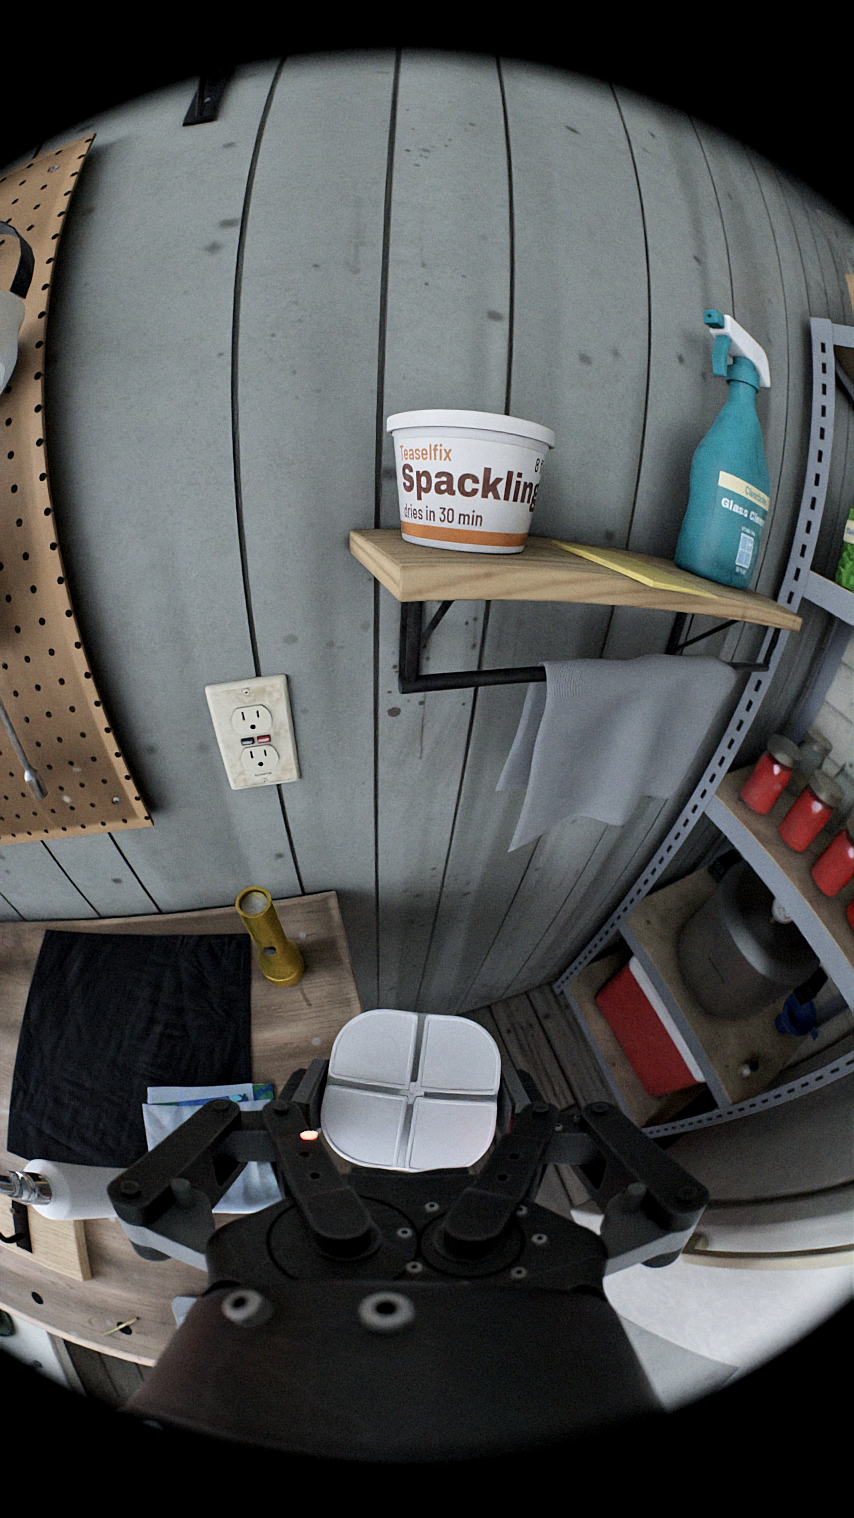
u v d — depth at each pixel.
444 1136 0.101
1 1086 0.217
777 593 0.418
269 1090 0.308
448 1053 0.123
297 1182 0.057
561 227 0.112
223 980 0.402
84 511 0.198
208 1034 0.348
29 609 0.203
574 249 0.128
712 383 0.215
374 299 0.159
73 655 0.236
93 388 0.145
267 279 0.132
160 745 0.330
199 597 0.267
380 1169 0.070
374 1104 0.111
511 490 0.177
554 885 0.709
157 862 0.413
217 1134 0.075
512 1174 0.059
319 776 0.402
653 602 0.211
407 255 0.135
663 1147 0.633
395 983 0.802
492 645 0.362
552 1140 0.081
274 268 0.127
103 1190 0.137
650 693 0.271
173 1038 0.337
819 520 0.282
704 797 0.608
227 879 0.460
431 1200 0.057
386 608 0.315
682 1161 0.472
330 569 0.284
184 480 0.212
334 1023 0.377
